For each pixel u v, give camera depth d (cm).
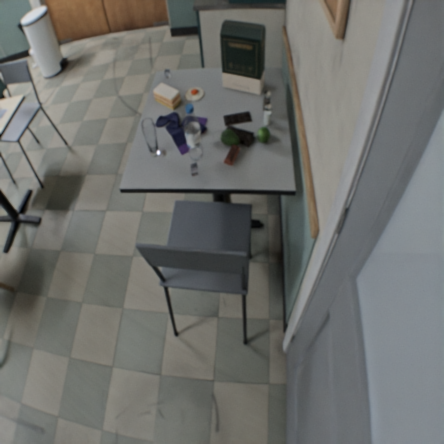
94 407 144.8
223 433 135.3
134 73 303.2
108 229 203.3
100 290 180.3
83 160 241.9
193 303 171.8
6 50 367.9
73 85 309.1
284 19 160.1
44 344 164.0
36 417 141.5
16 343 164.7
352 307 59.1
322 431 73.5
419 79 32.3
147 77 295.7
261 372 148.9
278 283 173.1
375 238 50.4
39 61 311.7
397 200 42.2
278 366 149.5
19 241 205.5
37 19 277.1
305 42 106.4
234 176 116.9
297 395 114.4
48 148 257.0
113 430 138.5
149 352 159.1
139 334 164.7
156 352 158.8
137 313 171.2
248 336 159.3
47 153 253.4
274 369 149.0
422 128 33.0
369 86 46.3
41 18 280.5
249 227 139.0
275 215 196.8
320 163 89.5
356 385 52.5
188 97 145.0
